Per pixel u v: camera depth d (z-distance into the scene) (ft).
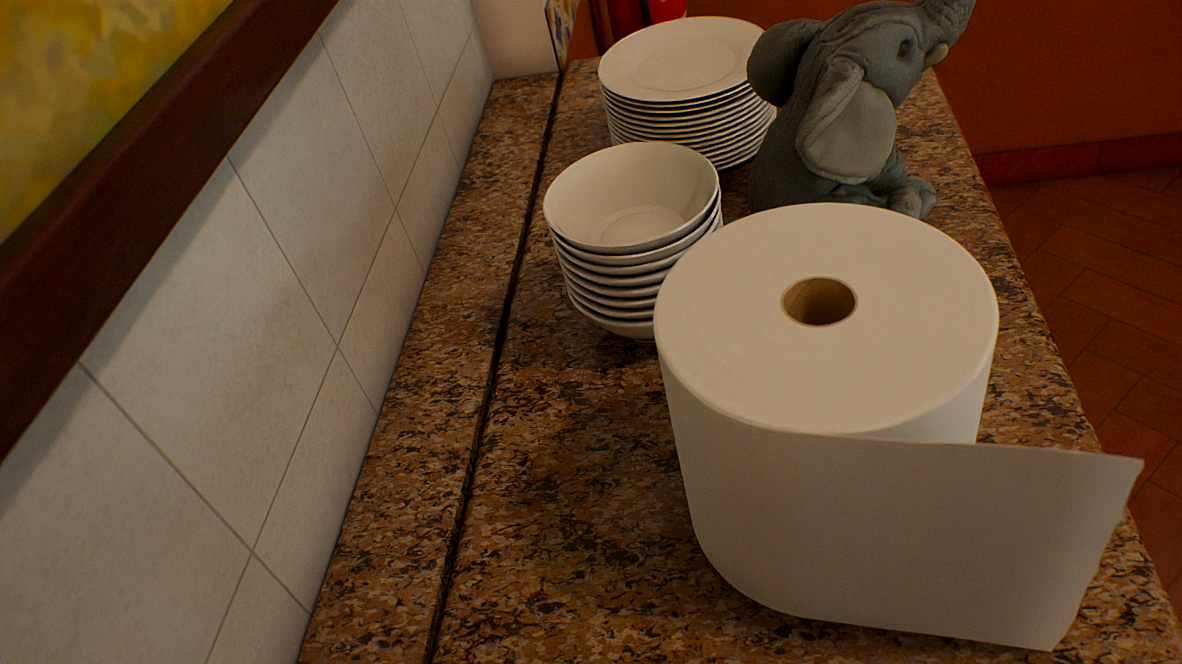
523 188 3.276
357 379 2.423
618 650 1.854
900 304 1.539
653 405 2.353
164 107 1.502
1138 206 6.928
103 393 1.472
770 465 1.464
